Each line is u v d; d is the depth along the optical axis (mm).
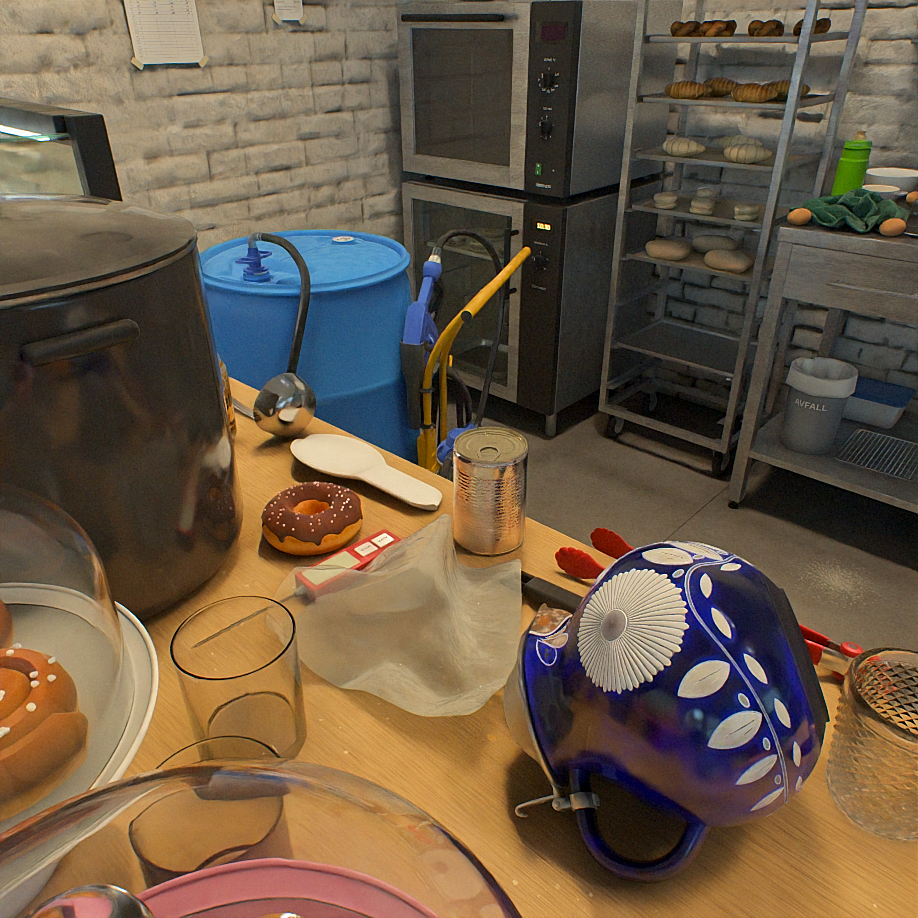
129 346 585
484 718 600
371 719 600
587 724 480
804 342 2807
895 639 1992
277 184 2615
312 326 1665
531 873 493
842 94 2285
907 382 2632
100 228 608
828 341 2674
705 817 456
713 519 2464
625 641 459
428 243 2999
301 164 2656
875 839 514
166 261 600
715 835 516
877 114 2412
